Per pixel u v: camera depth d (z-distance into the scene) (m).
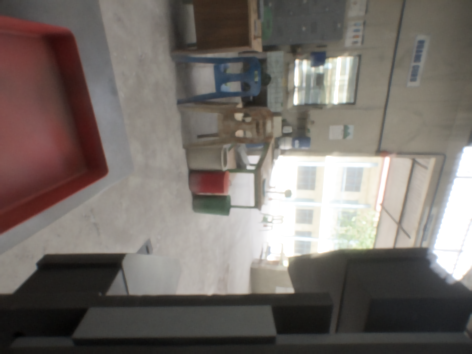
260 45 2.911
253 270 8.077
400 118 5.571
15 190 0.332
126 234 2.067
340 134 5.952
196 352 0.052
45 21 0.366
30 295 0.068
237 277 6.234
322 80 5.349
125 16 1.941
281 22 4.956
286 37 5.037
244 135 6.072
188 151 3.090
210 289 4.233
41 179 0.366
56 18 0.382
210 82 3.824
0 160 0.314
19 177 0.336
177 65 2.790
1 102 0.312
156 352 0.052
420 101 5.371
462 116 5.321
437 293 0.069
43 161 0.367
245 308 0.062
